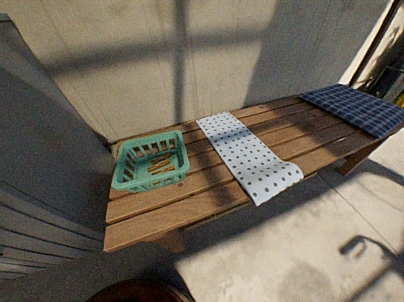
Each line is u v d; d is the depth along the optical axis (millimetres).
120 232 307
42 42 369
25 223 302
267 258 575
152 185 354
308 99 635
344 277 501
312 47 695
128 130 671
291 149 450
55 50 393
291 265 550
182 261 589
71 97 494
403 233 572
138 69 514
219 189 368
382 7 646
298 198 748
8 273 444
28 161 292
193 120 755
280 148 457
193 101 687
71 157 433
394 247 541
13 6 297
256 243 618
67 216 356
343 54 796
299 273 529
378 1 615
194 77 608
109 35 419
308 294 481
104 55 449
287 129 522
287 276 527
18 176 262
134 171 408
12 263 412
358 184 772
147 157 451
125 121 635
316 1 541
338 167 866
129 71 508
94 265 589
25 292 512
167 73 559
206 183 384
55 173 357
